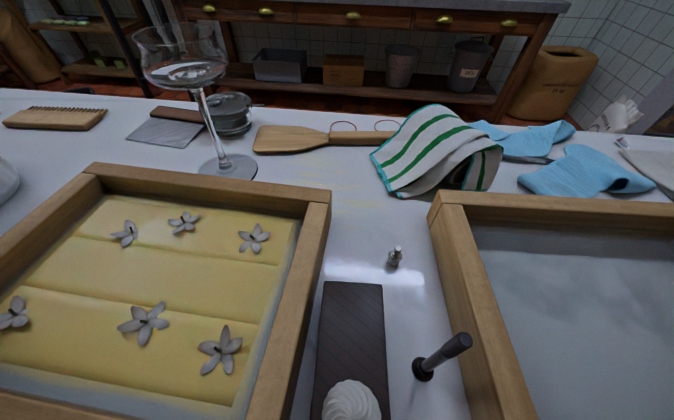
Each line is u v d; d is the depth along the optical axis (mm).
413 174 343
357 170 390
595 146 441
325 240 288
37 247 255
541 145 431
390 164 379
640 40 1773
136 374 189
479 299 209
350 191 360
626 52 1861
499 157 331
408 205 344
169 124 457
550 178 375
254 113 498
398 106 2381
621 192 357
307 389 208
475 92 2148
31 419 155
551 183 367
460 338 150
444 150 321
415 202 347
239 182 296
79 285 233
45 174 374
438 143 327
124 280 237
